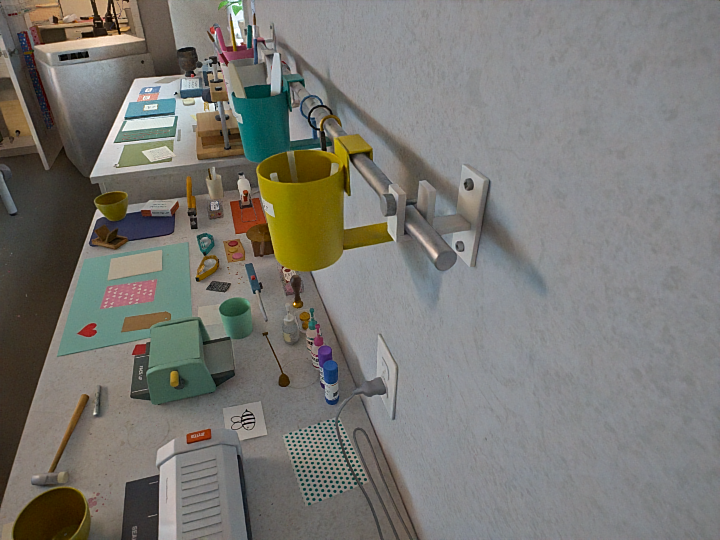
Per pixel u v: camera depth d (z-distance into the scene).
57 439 0.781
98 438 0.785
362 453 0.770
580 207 0.239
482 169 0.325
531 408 0.317
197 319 0.918
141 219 1.443
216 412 0.837
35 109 3.641
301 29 0.815
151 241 1.340
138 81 2.684
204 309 1.081
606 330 0.236
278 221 0.431
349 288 0.804
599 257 0.232
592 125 0.221
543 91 0.250
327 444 0.783
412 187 0.454
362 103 0.558
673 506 0.209
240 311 1.030
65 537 0.639
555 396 0.288
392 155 0.491
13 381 1.853
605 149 0.216
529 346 0.307
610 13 0.198
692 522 0.200
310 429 0.808
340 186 0.431
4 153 4.035
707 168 0.169
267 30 1.226
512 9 0.261
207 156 1.597
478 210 0.331
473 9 0.299
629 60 0.193
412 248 0.483
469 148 0.337
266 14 1.195
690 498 0.199
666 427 0.208
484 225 0.336
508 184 0.298
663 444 0.211
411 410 0.583
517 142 0.281
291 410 0.843
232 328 0.976
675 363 0.198
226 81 0.869
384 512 0.685
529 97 0.262
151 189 1.590
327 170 0.471
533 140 0.266
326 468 0.745
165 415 0.830
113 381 0.895
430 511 0.579
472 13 0.301
